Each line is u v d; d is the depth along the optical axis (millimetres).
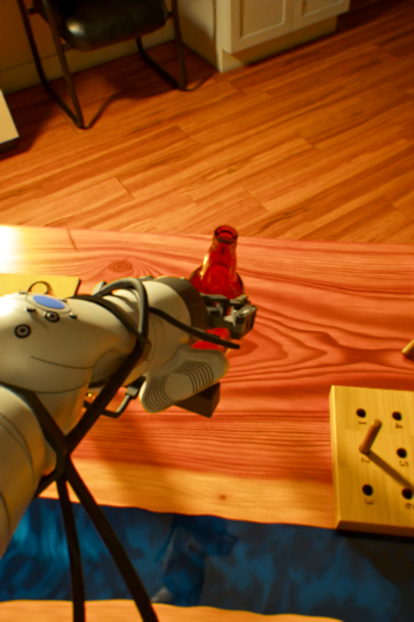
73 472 266
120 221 2130
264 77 2774
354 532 651
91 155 2406
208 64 2875
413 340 808
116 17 2244
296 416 748
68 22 2201
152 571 631
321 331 837
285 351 816
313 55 2896
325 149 2379
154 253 956
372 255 935
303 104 2607
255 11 2594
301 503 674
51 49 2733
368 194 2182
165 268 932
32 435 234
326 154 2357
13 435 222
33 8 2401
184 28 2943
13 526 208
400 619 595
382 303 868
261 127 2501
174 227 2100
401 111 2540
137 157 2388
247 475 698
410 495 654
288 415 749
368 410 713
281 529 656
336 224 2080
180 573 629
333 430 707
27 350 274
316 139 2428
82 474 706
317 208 2141
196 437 733
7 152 2437
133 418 754
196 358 443
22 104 2682
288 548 642
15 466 213
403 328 836
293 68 2820
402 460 670
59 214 2166
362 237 2030
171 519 667
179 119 2563
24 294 302
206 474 700
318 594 611
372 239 2022
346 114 2542
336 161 2324
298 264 928
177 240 975
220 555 640
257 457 713
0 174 2338
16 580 631
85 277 924
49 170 2347
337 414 711
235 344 446
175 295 452
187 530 658
